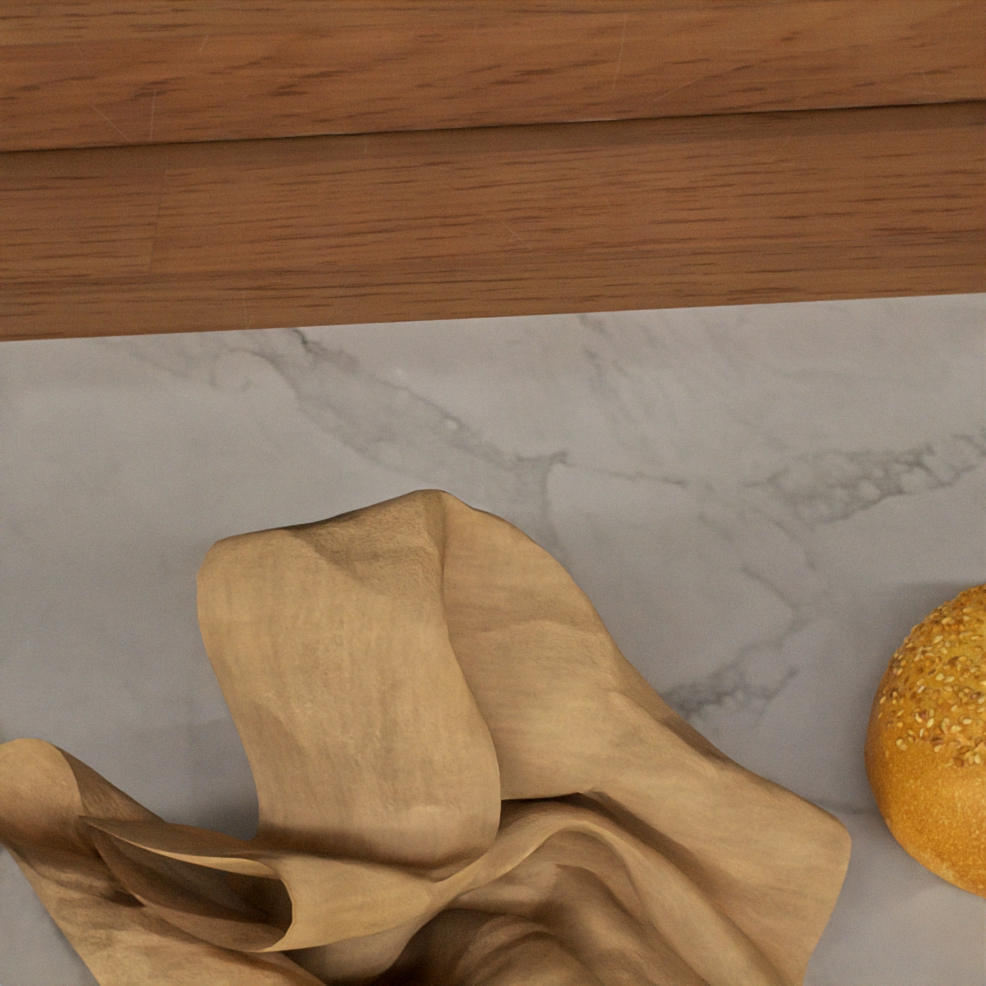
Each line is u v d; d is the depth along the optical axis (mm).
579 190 672
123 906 435
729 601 562
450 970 461
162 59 676
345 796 461
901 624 554
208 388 623
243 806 529
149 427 614
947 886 503
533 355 624
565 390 614
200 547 584
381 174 682
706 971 459
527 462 597
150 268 659
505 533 479
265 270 656
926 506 579
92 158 695
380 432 608
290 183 682
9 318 648
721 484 588
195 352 633
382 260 656
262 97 685
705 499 585
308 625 454
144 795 532
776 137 683
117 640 564
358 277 652
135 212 677
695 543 575
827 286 638
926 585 561
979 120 683
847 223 655
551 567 479
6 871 520
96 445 610
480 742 451
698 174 674
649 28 670
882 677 521
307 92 684
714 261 647
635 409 608
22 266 663
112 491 599
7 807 466
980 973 488
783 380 612
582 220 663
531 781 464
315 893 411
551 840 494
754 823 465
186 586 575
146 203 679
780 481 588
